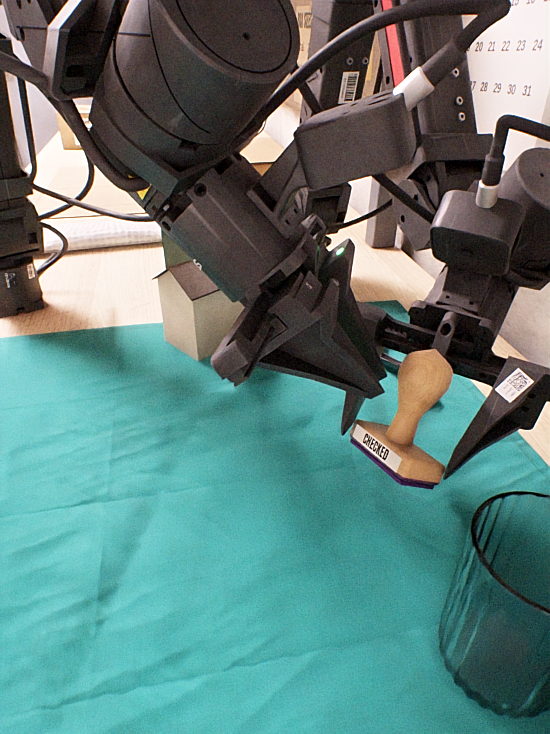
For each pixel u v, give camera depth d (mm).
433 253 321
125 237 792
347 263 279
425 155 378
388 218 783
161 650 280
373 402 470
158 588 312
